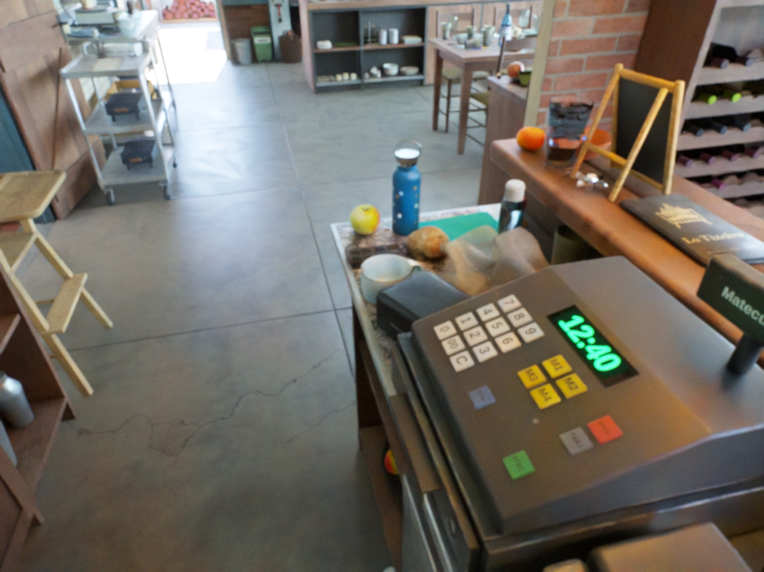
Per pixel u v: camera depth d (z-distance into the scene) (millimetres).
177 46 8250
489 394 648
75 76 3050
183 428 1940
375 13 5722
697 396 575
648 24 2069
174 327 2433
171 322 2464
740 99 2030
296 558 1535
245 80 6386
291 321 2457
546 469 558
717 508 597
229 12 7023
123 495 1716
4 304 1667
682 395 577
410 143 4463
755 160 2217
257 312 2518
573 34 2049
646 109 999
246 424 1949
